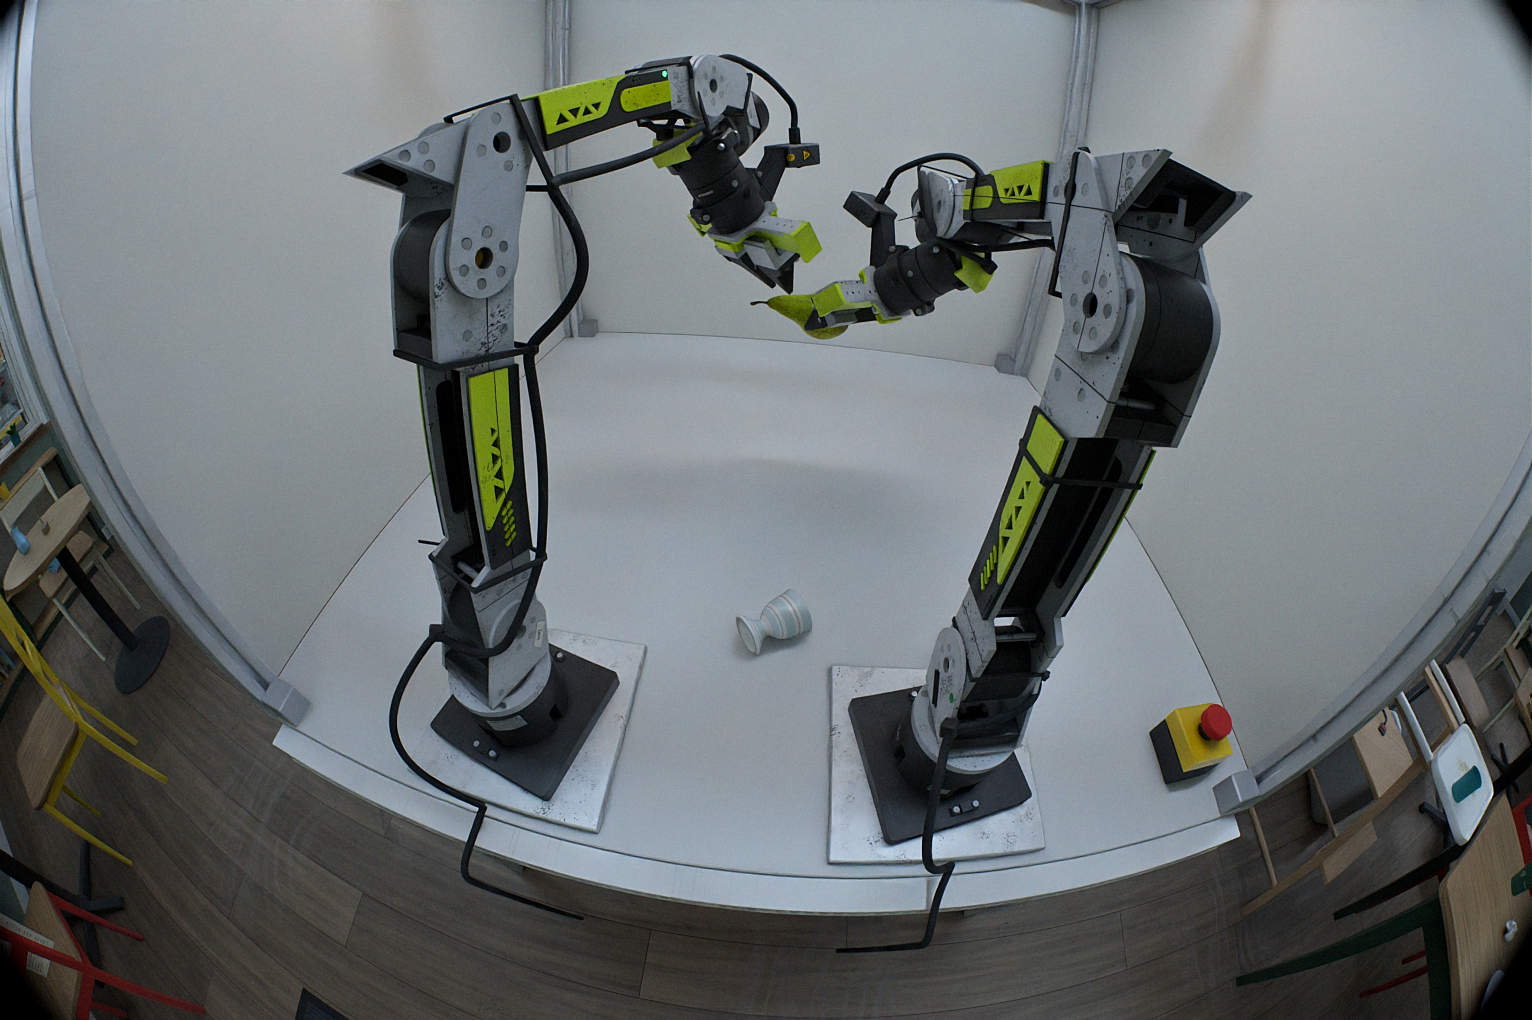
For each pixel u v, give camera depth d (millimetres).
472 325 235
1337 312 274
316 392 455
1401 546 199
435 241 197
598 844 336
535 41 699
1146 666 479
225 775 811
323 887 697
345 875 750
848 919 877
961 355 1162
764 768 406
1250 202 376
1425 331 158
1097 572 609
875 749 398
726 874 328
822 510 694
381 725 383
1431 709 811
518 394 279
